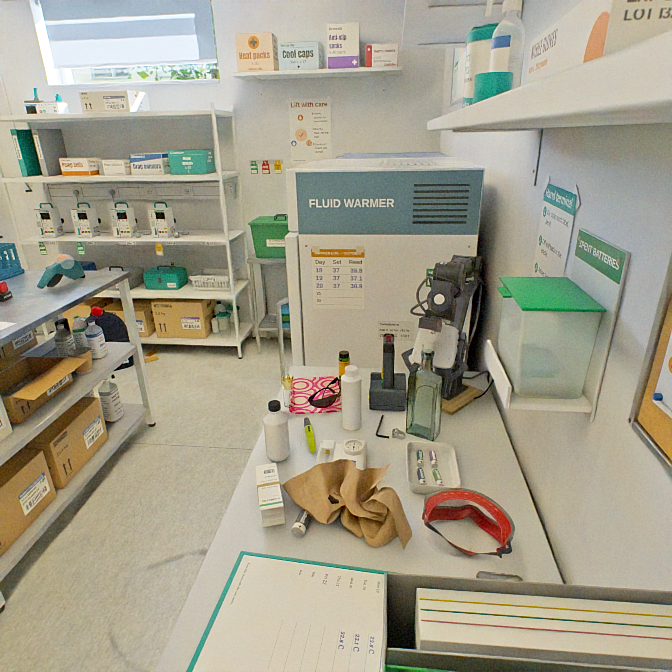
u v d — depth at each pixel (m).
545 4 1.024
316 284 1.536
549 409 0.731
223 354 3.735
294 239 1.490
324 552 0.845
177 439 2.693
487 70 0.959
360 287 1.523
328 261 1.501
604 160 0.718
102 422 2.421
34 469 1.939
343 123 3.324
